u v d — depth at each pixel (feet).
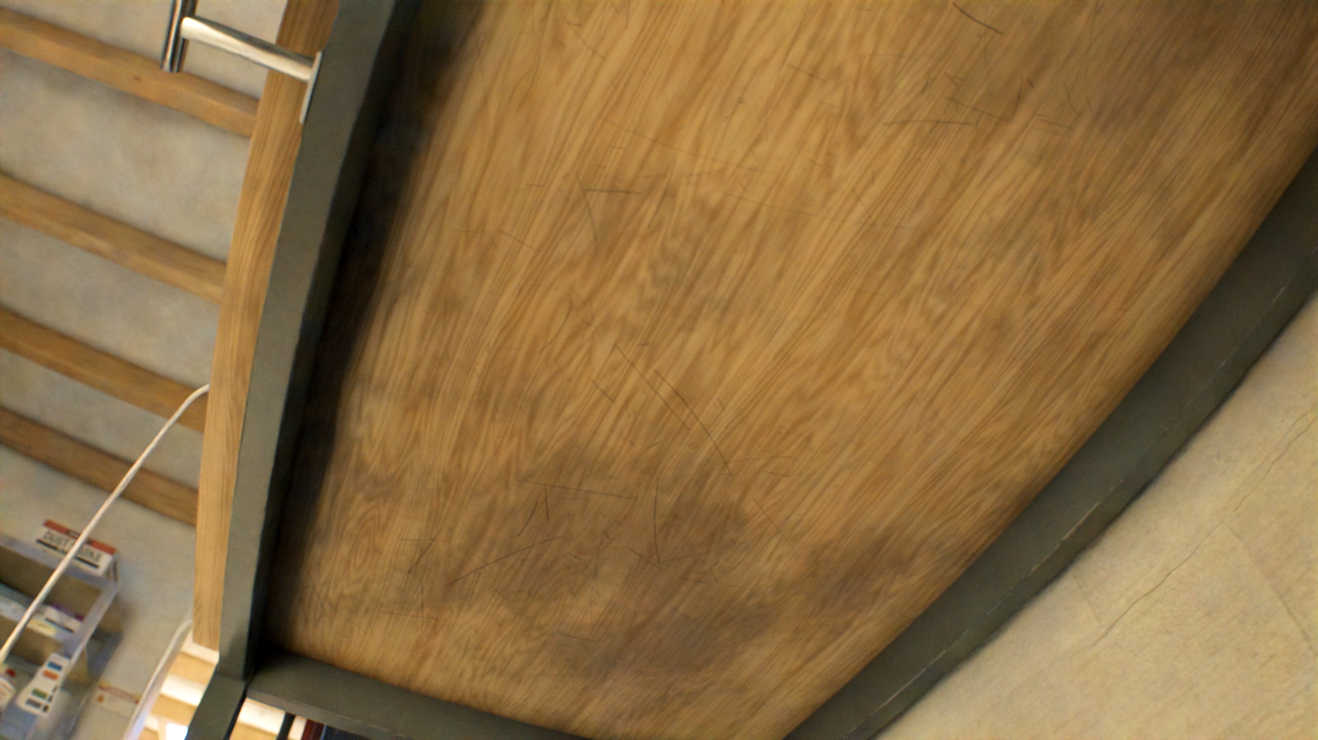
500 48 1.364
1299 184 1.456
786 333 1.731
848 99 1.428
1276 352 1.601
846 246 1.609
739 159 1.499
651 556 2.137
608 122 1.453
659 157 1.496
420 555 2.132
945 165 1.503
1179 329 1.733
